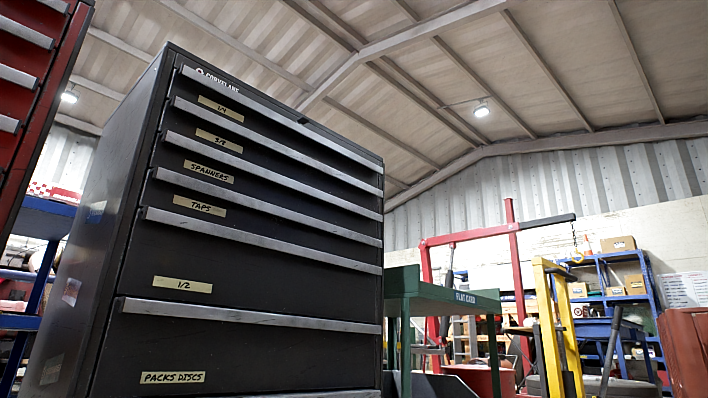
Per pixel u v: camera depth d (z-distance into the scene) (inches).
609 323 157.67
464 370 55.88
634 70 244.38
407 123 360.56
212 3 239.13
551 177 342.13
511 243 237.37
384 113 343.53
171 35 255.05
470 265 368.54
